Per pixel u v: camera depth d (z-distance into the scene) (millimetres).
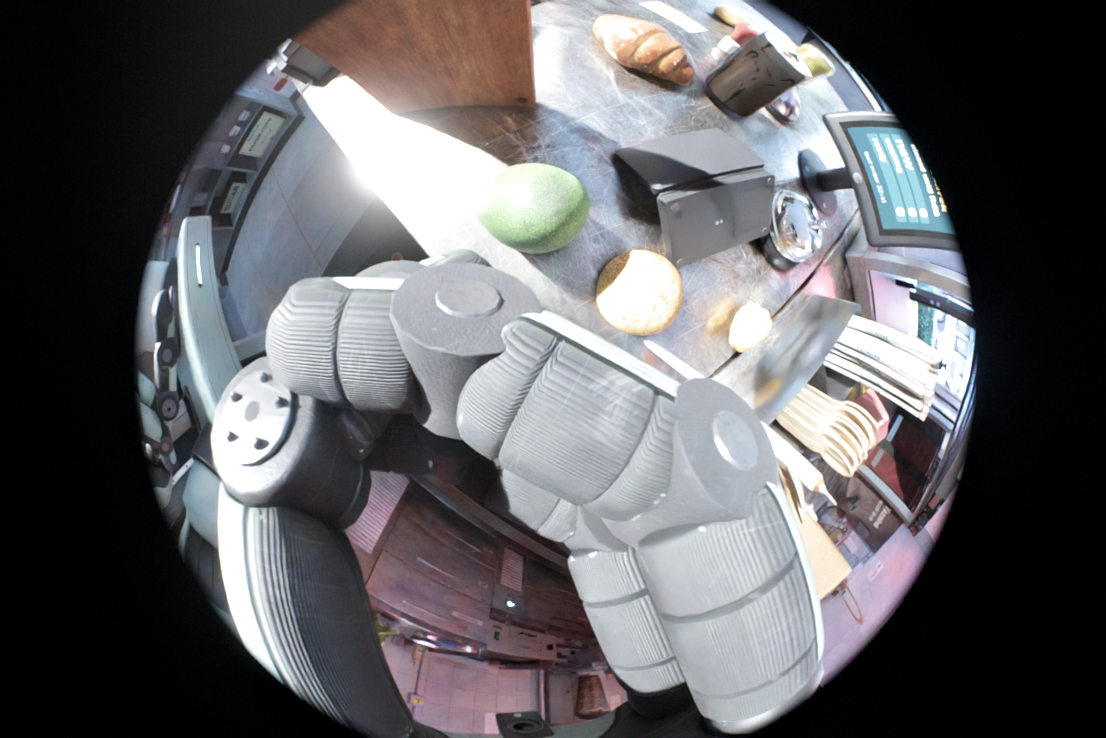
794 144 151
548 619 1122
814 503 387
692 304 225
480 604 930
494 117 163
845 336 160
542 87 152
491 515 1511
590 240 206
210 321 116
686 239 180
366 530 790
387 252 762
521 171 126
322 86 95
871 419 97
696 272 215
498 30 59
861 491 319
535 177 123
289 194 782
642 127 168
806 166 157
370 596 558
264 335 393
